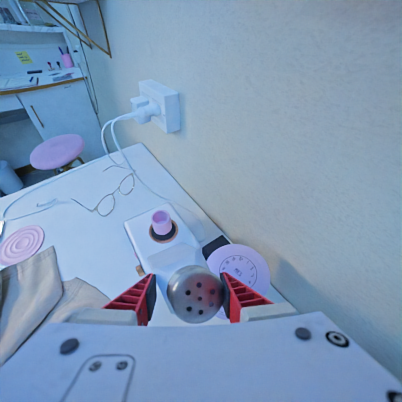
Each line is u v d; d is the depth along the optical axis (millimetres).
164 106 311
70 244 354
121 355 57
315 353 58
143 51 349
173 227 335
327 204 178
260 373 52
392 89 103
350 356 56
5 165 1400
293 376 50
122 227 390
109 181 482
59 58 1290
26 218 389
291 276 271
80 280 306
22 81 1001
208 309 129
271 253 290
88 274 317
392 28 94
